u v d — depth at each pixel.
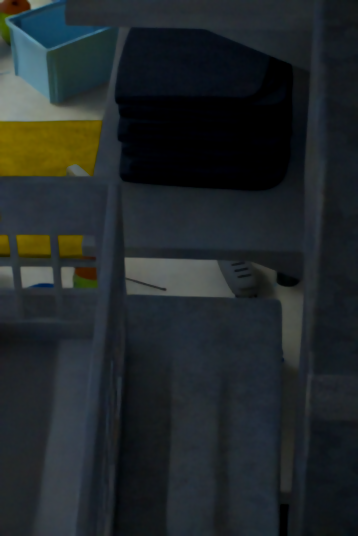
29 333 1.619
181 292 2.361
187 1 1.550
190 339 1.640
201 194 1.828
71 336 1.620
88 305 1.685
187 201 1.818
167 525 1.436
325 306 0.876
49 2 3.072
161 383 1.587
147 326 1.657
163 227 1.778
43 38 2.850
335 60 0.872
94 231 1.519
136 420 1.545
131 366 1.608
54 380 1.575
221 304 1.685
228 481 1.479
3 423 1.527
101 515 1.289
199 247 1.749
